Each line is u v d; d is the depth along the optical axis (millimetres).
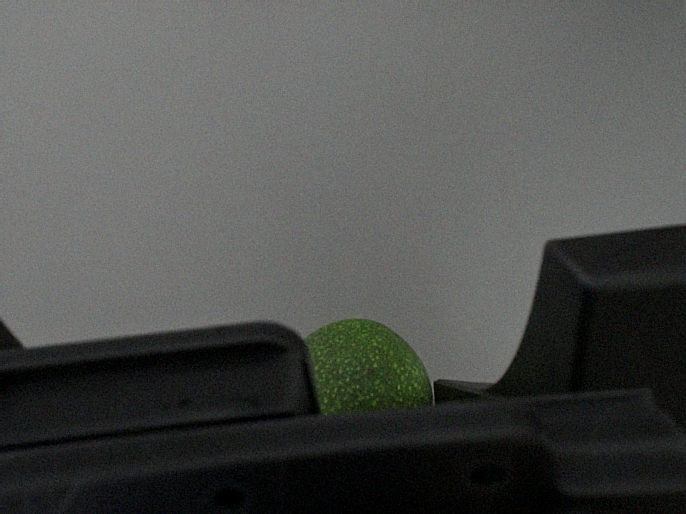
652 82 190
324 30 199
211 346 51
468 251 197
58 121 210
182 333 53
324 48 200
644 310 55
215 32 203
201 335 52
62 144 210
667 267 54
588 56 191
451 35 195
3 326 68
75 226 210
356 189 200
